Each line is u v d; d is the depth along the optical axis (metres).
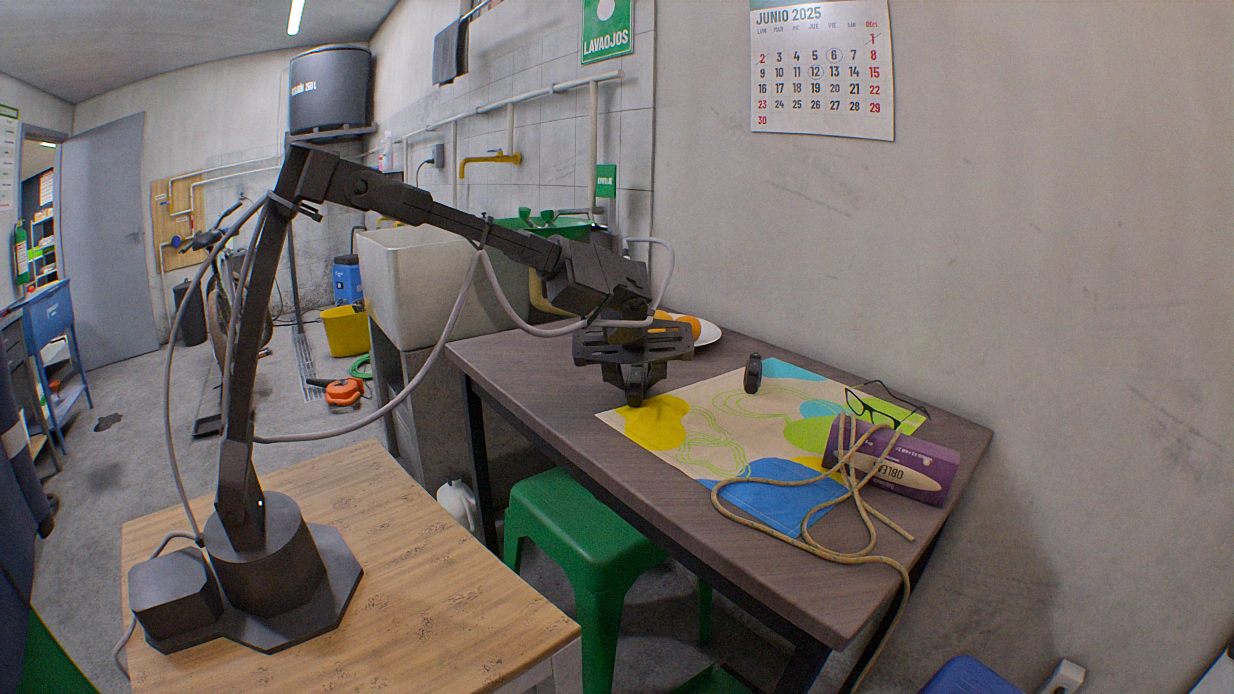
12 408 0.289
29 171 2.246
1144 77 0.232
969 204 0.577
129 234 2.443
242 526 0.350
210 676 0.274
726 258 1.007
